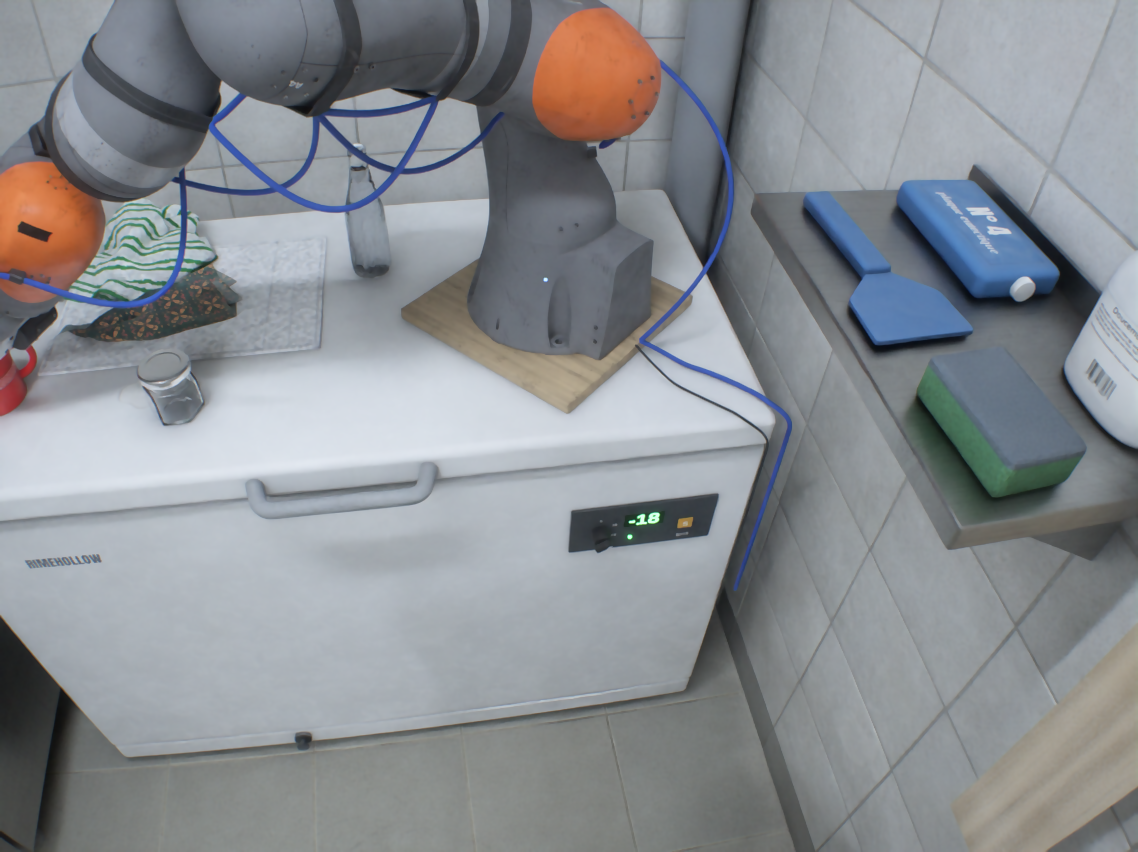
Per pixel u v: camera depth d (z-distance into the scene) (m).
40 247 0.764
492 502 1.141
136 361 1.120
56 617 1.160
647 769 1.617
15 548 1.037
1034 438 0.533
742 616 1.713
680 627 1.492
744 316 1.548
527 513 1.173
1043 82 0.717
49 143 0.693
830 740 1.327
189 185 0.885
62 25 1.195
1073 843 0.753
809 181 1.226
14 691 1.361
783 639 1.503
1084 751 0.661
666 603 1.421
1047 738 0.710
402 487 1.088
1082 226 0.696
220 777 1.550
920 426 0.593
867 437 1.135
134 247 1.211
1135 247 0.639
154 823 1.473
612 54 0.861
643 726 1.682
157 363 1.010
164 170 0.726
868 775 1.199
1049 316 0.698
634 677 1.606
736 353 1.193
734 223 1.548
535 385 1.101
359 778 1.573
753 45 1.362
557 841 1.509
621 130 0.934
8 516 0.975
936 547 0.986
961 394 0.562
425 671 1.446
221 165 1.433
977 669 0.915
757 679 1.653
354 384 1.113
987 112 0.806
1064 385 0.634
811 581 1.360
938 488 0.552
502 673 1.499
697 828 1.536
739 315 1.573
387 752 1.614
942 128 0.885
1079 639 0.744
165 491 0.996
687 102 1.419
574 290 1.097
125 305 0.825
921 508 1.013
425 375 1.131
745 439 1.123
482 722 1.672
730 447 1.132
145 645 1.248
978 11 0.791
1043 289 0.707
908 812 1.087
